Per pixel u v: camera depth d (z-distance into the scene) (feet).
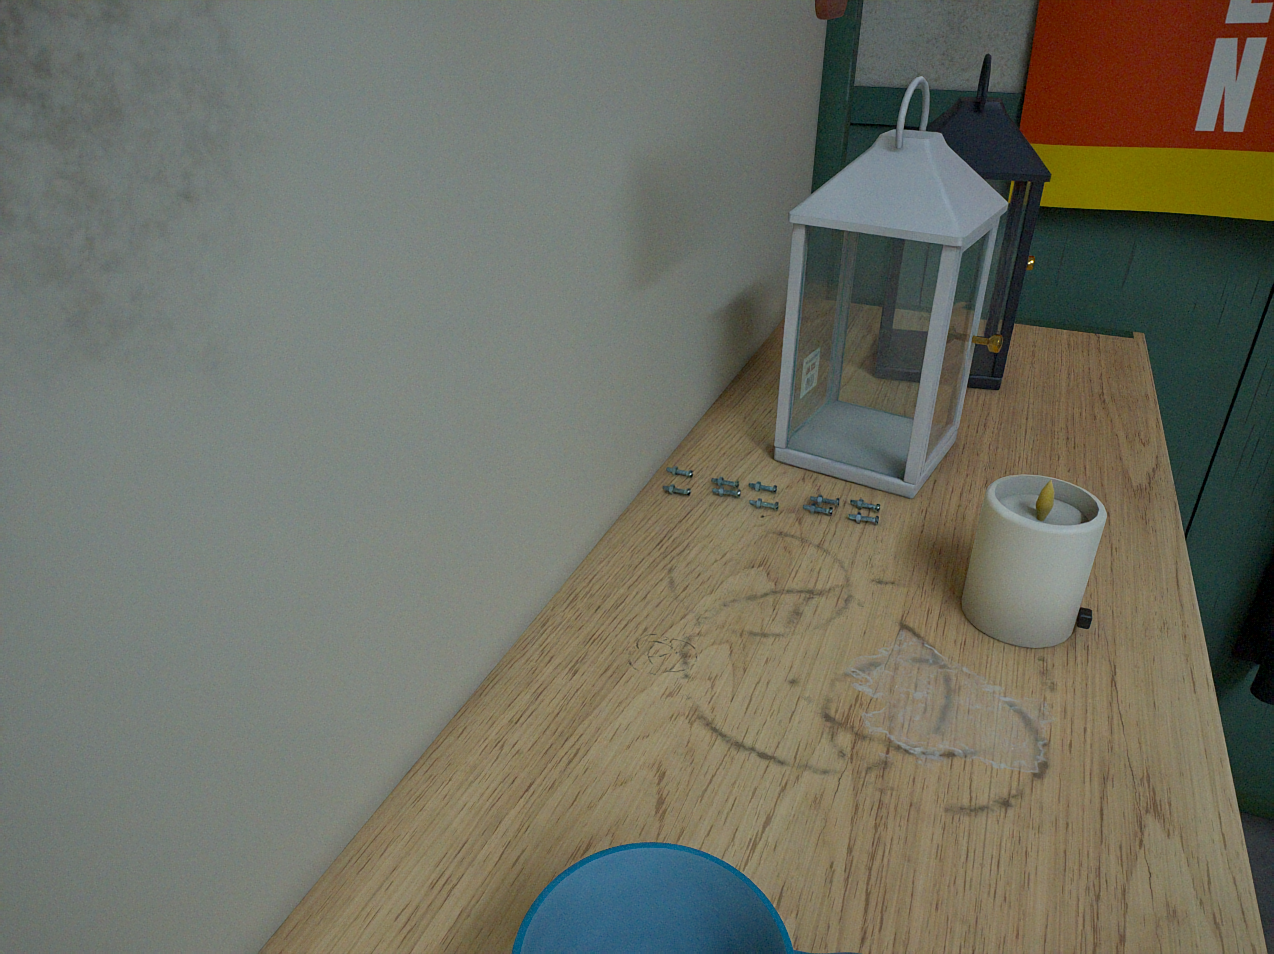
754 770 1.534
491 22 1.336
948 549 2.120
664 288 2.227
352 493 1.245
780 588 1.986
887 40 3.726
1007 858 1.383
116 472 0.894
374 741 1.414
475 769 1.535
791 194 3.249
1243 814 4.680
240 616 1.091
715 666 1.763
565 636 1.842
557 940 1.001
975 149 2.635
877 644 1.821
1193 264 3.661
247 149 0.967
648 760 1.553
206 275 0.949
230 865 1.159
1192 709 1.662
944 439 2.449
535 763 1.547
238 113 0.947
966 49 3.631
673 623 1.879
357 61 1.094
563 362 1.780
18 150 0.749
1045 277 3.898
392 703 1.441
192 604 1.017
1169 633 1.852
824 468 2.417
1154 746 1.583
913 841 1.409
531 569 1.826
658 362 2.289
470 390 1.479
